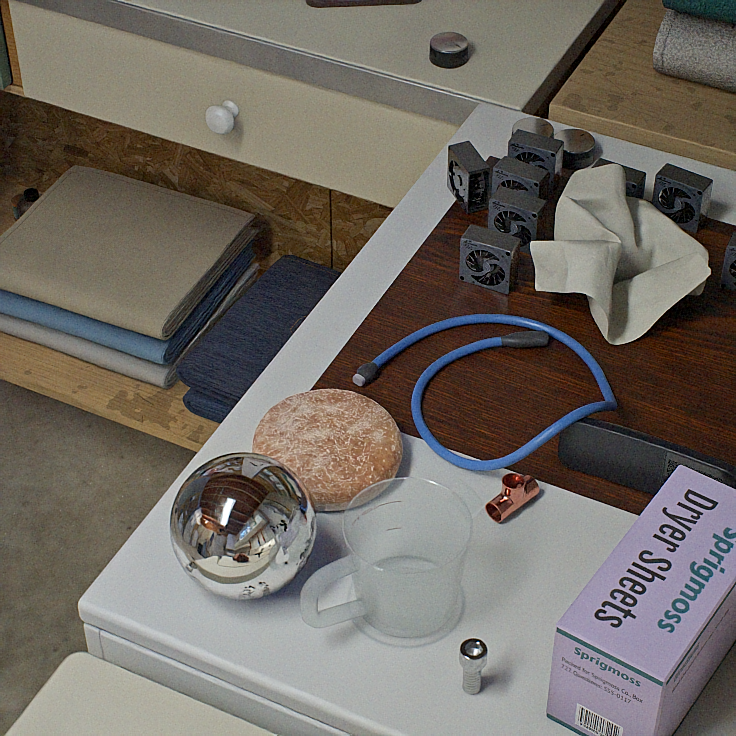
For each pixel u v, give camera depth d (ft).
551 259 4.416
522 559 3.896
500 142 5.108
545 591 3.826
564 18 5.720
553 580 3.850
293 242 8.209
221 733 3.549
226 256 7.754
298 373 4.361
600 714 3.449
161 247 7.702
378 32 5.661
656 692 3.296
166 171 8.311
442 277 4.637
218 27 5.700
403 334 4.465
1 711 7.220
